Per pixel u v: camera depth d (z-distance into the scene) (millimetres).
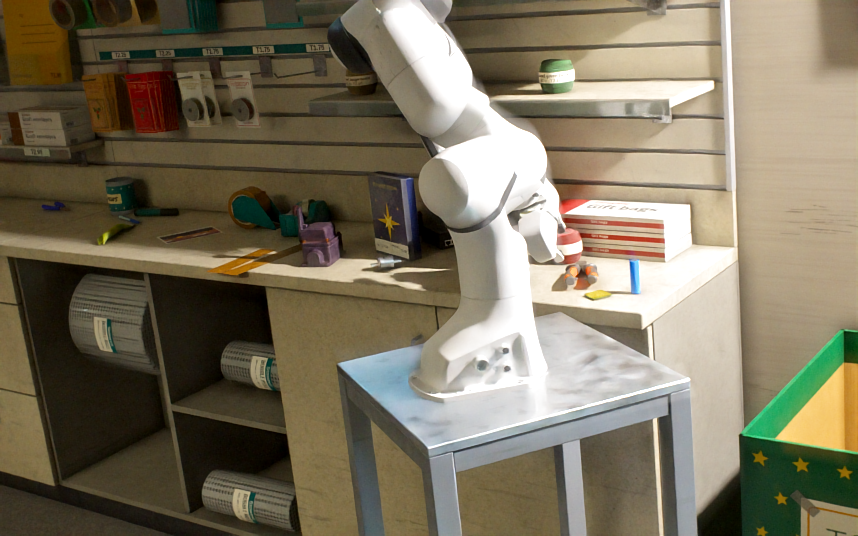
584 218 2569
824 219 2432
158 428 3827
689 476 1881
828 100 2359
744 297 2581
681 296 2333
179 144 3431
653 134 2574
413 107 1842
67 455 3544
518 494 2518
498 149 1823
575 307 2273
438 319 2508
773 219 2494
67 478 3542
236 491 3108
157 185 3534
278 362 2825
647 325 2218
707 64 2460
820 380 2347
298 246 2932
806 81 2373
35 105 3756
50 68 3571
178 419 3177
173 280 3125
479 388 1865
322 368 2747
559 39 2639
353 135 3052
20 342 3418
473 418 1778
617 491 2370
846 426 2503
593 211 2590
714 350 2492
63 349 3503
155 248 3065
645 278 2394
